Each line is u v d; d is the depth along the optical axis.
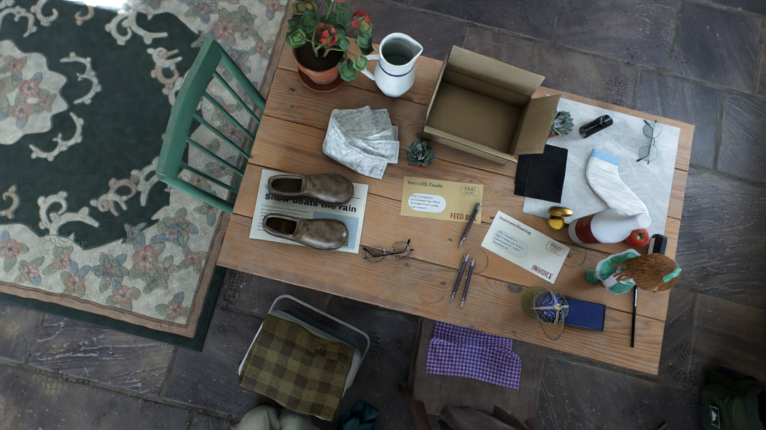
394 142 1.199
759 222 2.029
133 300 1.852
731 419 1.704
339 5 1.074
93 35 2.012
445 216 1.205
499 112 1.251
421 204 1.206
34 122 1.943
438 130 1.146
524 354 1.450
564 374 1.893
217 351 1.849
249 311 1.880
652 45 2.135
